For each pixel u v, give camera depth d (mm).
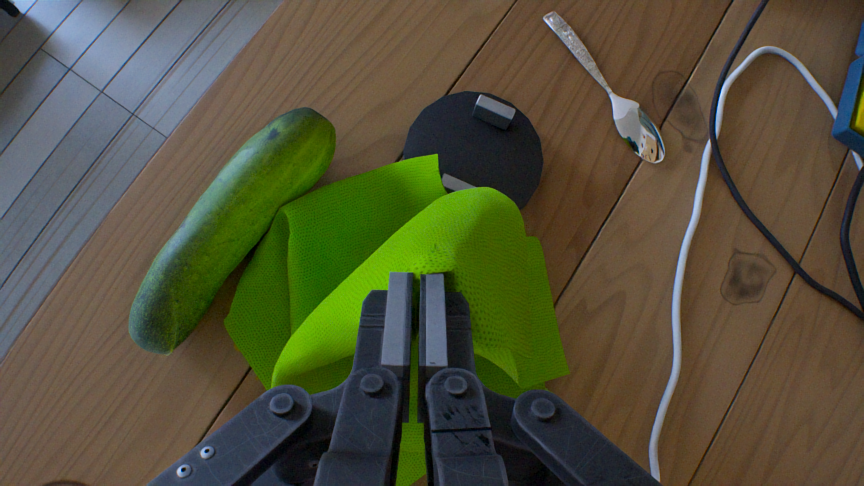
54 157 1203
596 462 96
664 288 325
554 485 112
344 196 301
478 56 343
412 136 318
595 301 320
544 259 320
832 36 370
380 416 102
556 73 345
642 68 351
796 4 372
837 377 323
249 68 330
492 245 184
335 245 297
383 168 310
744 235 335
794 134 352
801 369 322
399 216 315
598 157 337
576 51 344
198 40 1281
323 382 278
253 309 300
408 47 341
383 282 171
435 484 94
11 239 1161
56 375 289
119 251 305
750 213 334
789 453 312
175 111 1244
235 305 297
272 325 301
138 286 302
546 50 348
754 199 340
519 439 104
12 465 278
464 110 323
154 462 286
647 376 315
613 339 317
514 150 321
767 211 340
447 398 107
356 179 307
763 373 320
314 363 225
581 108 342
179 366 296
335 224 297
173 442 288
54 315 295
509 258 196
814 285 329
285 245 297
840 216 343
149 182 313
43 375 289
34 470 279
